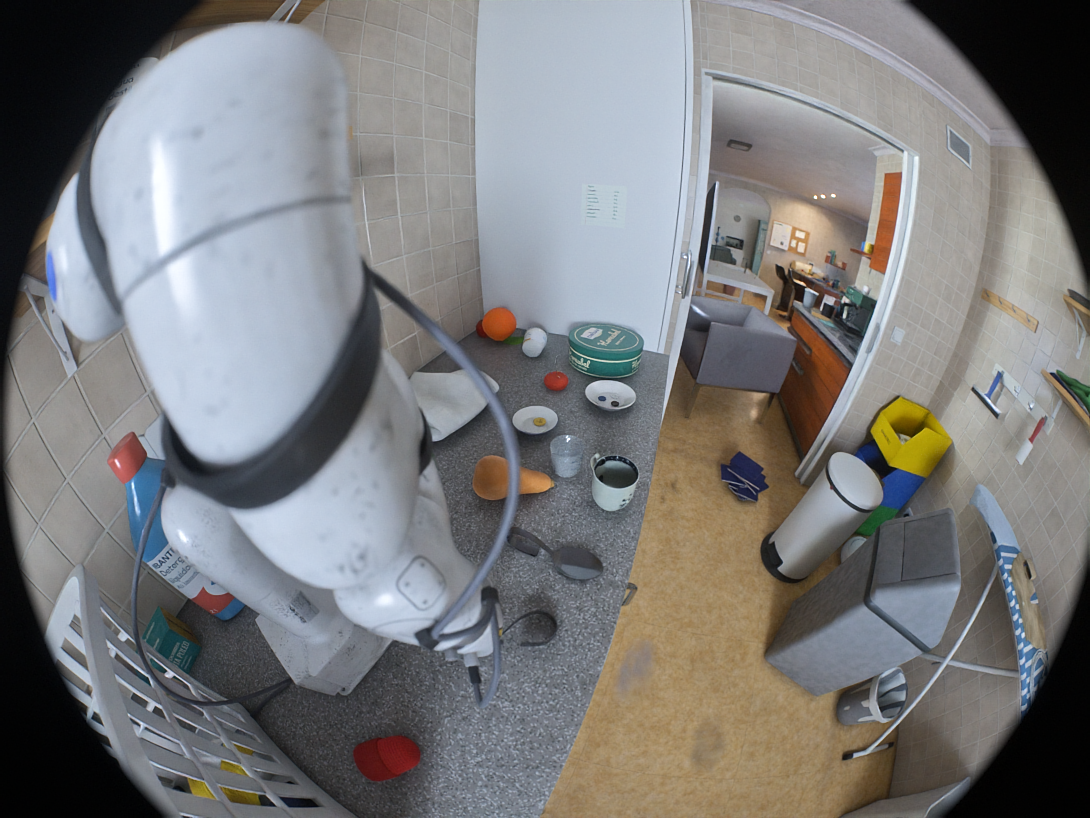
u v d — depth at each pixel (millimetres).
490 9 326
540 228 777
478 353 855
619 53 388
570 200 702
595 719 771
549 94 516
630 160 585
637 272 765
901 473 937
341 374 62
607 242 743
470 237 818
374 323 80
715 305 2137
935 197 388
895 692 392
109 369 103
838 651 562
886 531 588
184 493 104
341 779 130
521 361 815
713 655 921
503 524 136
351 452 76
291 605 178
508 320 841
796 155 2024
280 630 204
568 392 701
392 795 133
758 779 453
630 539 414
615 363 720
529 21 354
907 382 960
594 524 434
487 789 161
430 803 136
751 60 487
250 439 51
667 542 1365
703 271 3005
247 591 140
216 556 115
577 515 447
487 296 969
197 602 187
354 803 109
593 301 862
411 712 221
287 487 58
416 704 229
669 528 1426
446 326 850
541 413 620
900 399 987
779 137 1742
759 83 553
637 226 689
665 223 658
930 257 576
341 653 212
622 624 1068
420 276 689
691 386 2470
